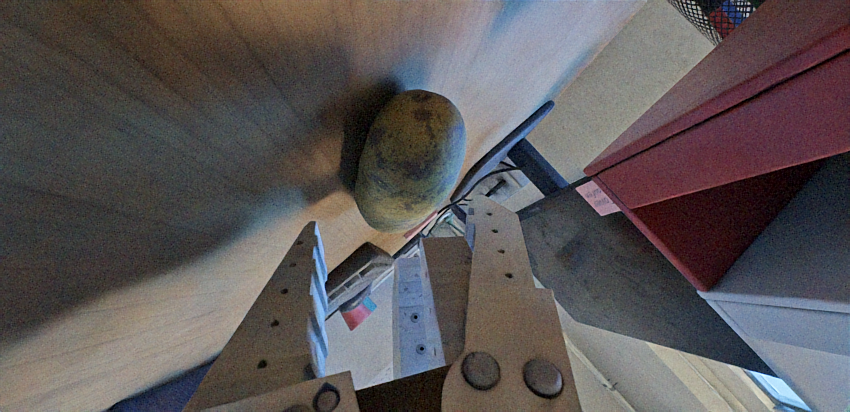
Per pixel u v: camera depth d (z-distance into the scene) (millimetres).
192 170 68
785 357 115
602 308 633
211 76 53
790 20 78
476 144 327
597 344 1801
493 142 421
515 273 83
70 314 78
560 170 983
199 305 135
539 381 50
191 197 75
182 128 57
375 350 2148
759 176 124
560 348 56
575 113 782
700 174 86
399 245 747
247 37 52
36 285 63
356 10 64
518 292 66
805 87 59
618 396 1982
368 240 331
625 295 528
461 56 120
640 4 357
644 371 1535
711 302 118
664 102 114
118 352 115
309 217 144
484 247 92
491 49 137
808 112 61
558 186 560
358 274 338
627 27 558
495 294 65
